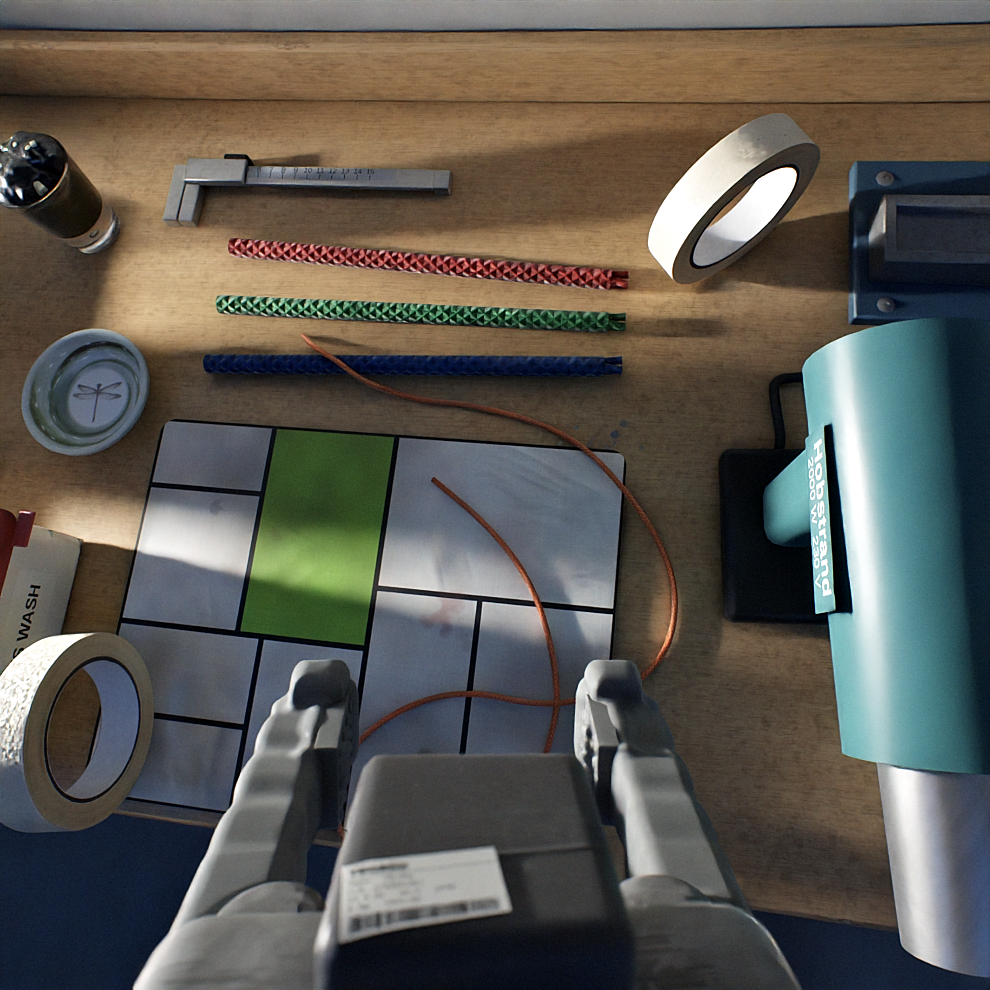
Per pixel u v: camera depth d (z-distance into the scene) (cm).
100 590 48.8
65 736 46.7
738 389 47.0
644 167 51.6
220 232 54.4
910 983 113.8
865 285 46.3
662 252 43.6
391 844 7.9
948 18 45.8
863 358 25.0
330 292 52.1
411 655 45.0
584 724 19.3
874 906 39.3
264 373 50.5
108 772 42.5
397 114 55.1
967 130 49.3
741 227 47.4
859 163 48.4
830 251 48.4
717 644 43.4
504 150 53.2
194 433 50.4
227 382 51.4
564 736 42.8
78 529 50.1
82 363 52.0
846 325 47.1
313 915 9.6
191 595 47.6
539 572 45.3
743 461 43.8
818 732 41.6
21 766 35.2
